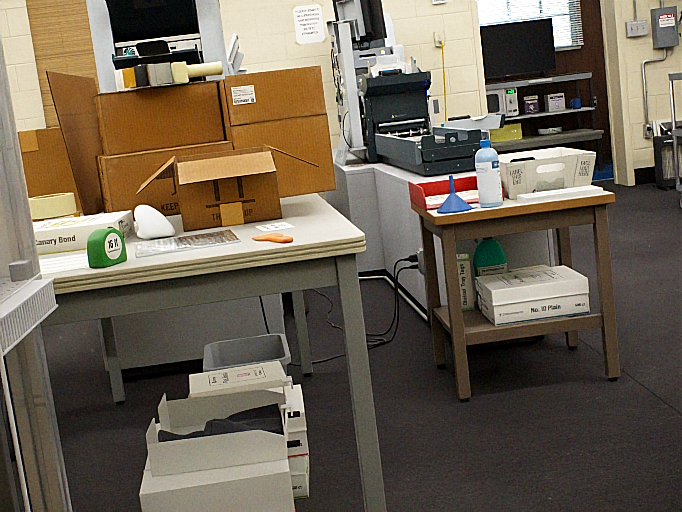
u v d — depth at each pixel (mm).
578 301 3214
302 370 3690
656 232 5825
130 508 2654
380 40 7038
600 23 9912
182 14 3909
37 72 7575
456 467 2663
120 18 3879
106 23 3909
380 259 5390
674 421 2804
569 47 9898
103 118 2631
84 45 7573
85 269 1841
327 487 2634
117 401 3623
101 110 2630
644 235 5775
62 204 2446
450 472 2634
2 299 1345
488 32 9519
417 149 4338
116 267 1819
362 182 5322
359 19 5438
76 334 4948
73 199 2481
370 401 1912
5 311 1269
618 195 7610
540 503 2380
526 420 2957
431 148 4324
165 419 2316
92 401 3720
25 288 1436
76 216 2482
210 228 2240
